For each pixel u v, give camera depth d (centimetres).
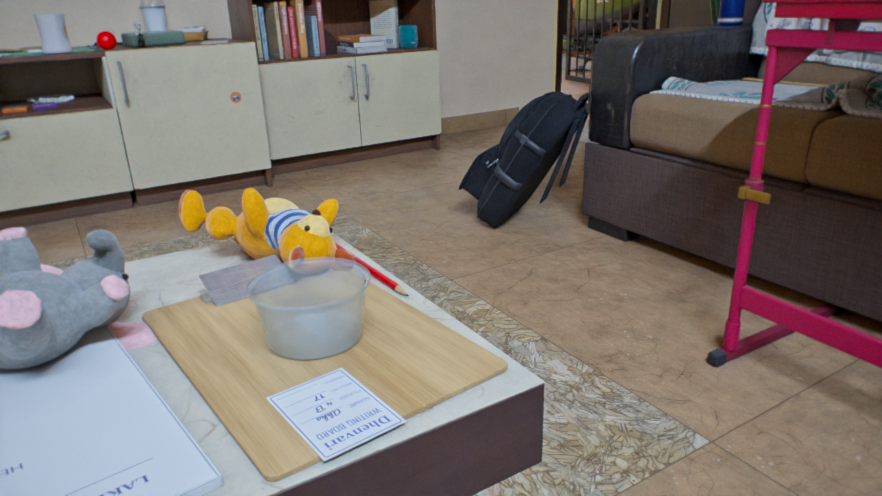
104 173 226.1
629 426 111.3
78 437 42.6
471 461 46.6
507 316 150.5
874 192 129.2
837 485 96.7
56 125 214.3
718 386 121.6
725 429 109.7
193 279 68.3
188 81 231.7
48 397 47.0
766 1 105.0
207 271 70.2
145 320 58.7
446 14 328.2
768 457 102.9
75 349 53.5
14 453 41.2
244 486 38.9
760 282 163.3
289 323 57.2
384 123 292.2
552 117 184.6
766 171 148.2
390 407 45.1
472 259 183.4
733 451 104.5
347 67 275.2
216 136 242.5
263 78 258.1
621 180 185.7
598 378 125.3
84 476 39.0
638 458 103.7
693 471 100.5
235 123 244.7
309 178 271.8
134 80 222.5
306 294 62.8
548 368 129.2
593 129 191.1
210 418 45.4
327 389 47.3
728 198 157.2
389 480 42.9
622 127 181.3
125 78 220.9
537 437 49.8
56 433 43.0
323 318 57.9
